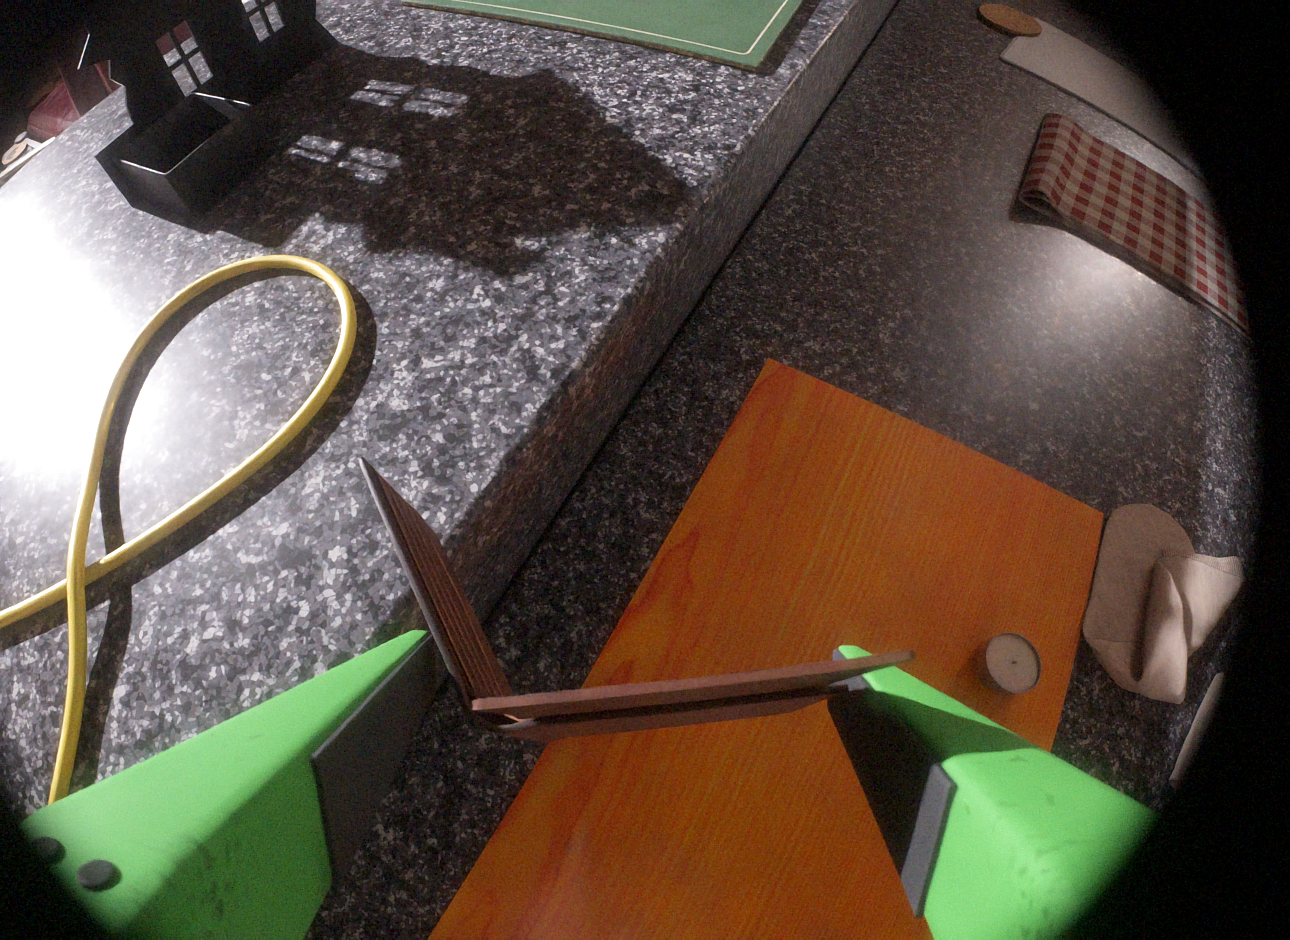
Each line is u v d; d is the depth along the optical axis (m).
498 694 0.136
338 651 0.182
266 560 0.197
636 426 0.444
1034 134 0.606
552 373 0.228
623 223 0.266
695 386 0.459
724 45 0.330
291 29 0.330
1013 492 0.403
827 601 0.375
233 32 0.298
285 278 0.260
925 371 0.457
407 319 0.244
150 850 0.052
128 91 0.263
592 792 0.330
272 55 0.327
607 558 0.397
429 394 0.226
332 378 0.225
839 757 0.331
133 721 0.172
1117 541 0.380
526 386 0.226
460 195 0.280
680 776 0.332
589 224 0.266
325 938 0.297
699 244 0.294
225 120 0.302
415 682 0.113
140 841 0.053
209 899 0.053
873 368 0.460
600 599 0.384
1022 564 0.379
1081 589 0.368
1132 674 0.332
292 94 0.337
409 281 0.254
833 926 0.290
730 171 0.286
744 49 0.327
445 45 0.353
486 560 0.333
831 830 0.313
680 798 0.326
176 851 0.053
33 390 0.238
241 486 0.211
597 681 0.359
